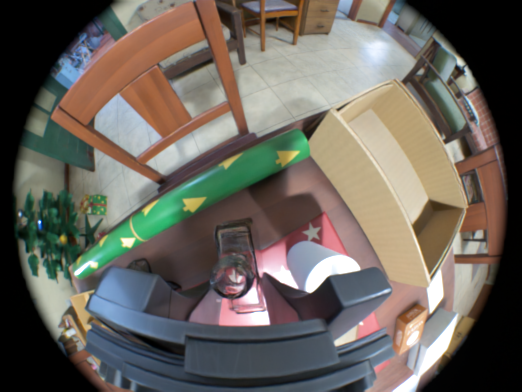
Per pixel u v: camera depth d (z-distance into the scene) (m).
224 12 0.803
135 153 1.055
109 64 0.137
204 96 1.087
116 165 1.053
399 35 1.290
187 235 0.219
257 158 0.186
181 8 0.120
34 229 0.291
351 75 1.091
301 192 0.221
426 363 0.099
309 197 0.220
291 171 0.225
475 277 0.761
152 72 0.218
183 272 0.213
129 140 1.073
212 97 1.083
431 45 0.596
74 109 0.147
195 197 0.185
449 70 0.430
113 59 0.135
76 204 1.036
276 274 0.210
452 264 0.192
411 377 0.142
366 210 0.175
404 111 0.170
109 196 1.025
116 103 1.146
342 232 0.213
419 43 1.317
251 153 0.188
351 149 0.147
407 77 0.850
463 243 0.867
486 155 0.114
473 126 0.613
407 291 0.196
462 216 0.126
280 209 0.219
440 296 0.184
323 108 1.049
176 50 0.201
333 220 0.216
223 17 0.891
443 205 0.176
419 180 0.214
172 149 1.043
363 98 0.150
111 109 1.141
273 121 1.043
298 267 0.141
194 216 0.221
